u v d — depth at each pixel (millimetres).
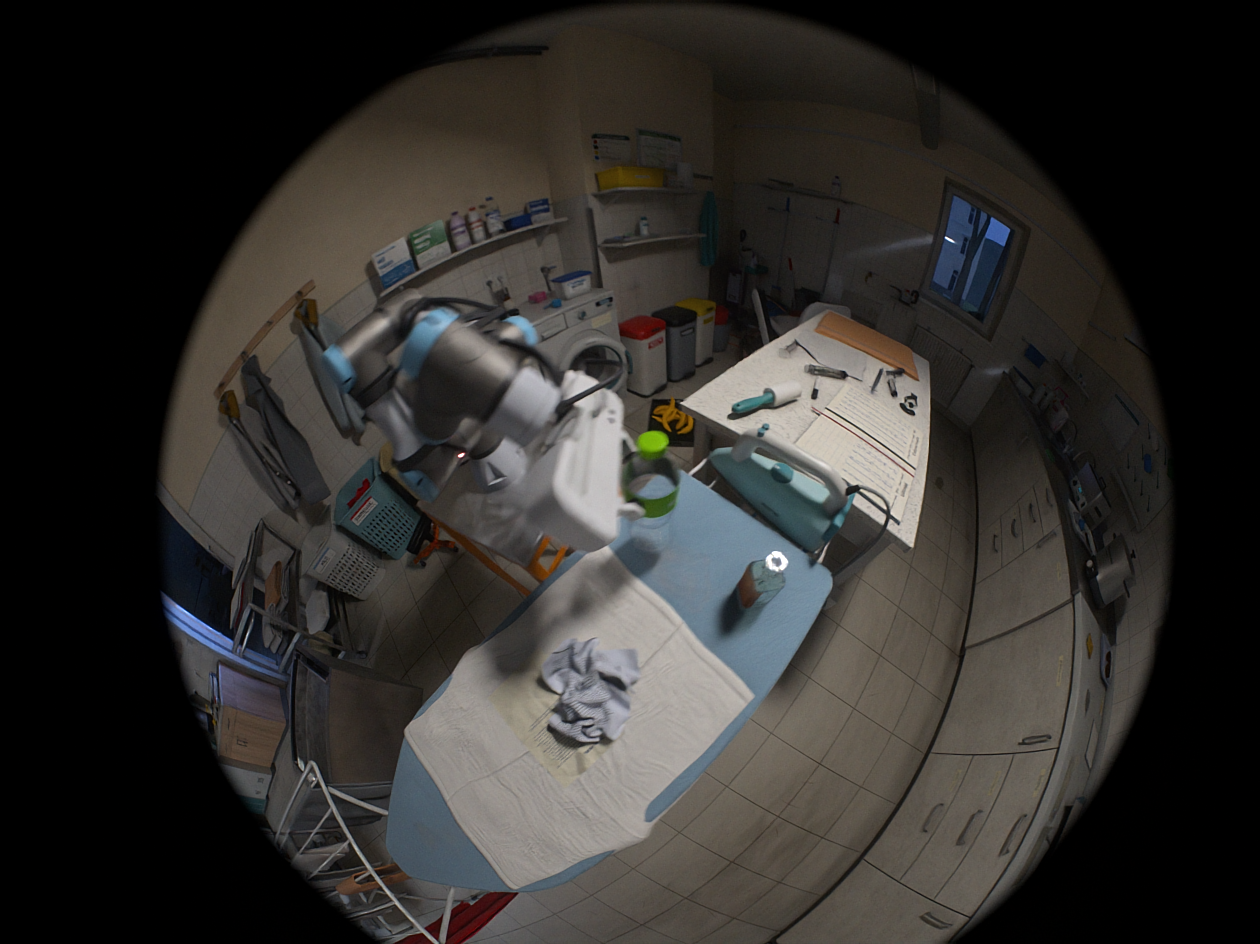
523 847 206
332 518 966
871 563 1366
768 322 1792
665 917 435
